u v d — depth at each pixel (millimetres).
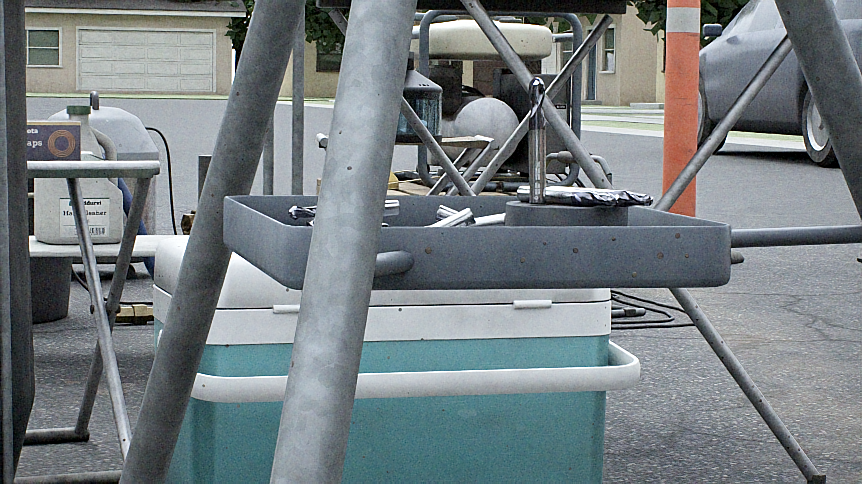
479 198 1403
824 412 3317
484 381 1990
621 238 1116
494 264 1101
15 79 2030
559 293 2072
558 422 2085
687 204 6128
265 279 1981
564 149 5124
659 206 2611
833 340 4271
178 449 2072
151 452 1519
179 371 1493
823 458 2904
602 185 2567
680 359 3936
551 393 2079
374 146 991
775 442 3029
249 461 1993
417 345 2032
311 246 984
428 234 1091
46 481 2583
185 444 2029
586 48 3526
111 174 2591
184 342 1484
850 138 1288
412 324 2027
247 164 1434
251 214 1210
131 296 4932
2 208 1952
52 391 3419
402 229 1088
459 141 3906
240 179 1438
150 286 5177
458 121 5090
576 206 1182
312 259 977
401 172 5574
